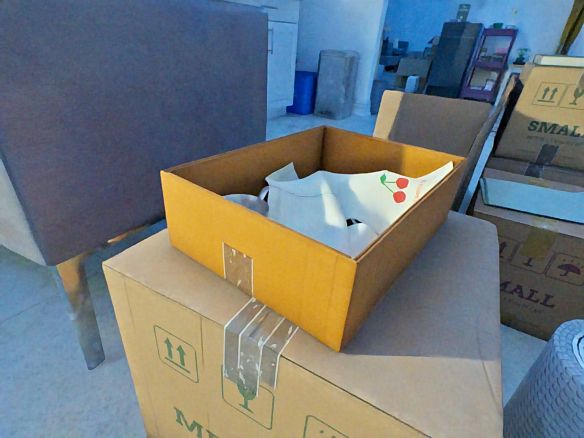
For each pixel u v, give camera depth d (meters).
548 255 0.808
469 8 4.204
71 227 0.576
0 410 0.661
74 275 0.630
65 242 0.577
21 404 0.672
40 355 0.764
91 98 0.541
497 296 0.419
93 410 0.666
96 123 0.558
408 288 0.415
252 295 0.379
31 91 0.471
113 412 0.664
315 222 0.477
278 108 2.951
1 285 0.946
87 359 0.721
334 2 2.971
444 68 4.347
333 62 2.849
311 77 2.965
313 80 3.012
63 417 0.653
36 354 0.766
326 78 2.936
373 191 0.533
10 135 0.466
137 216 0.690
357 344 0.335
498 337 0.361
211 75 0.755
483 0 4.168
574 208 0.887
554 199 0.930
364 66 3.045
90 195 0.587
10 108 0.457
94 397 0.688
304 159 0.645
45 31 0.469
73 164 0.546
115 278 0.419
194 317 0.366
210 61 0.741
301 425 0.348
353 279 0.276
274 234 0.315
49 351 0.774
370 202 0.525
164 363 0.450
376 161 0.620
